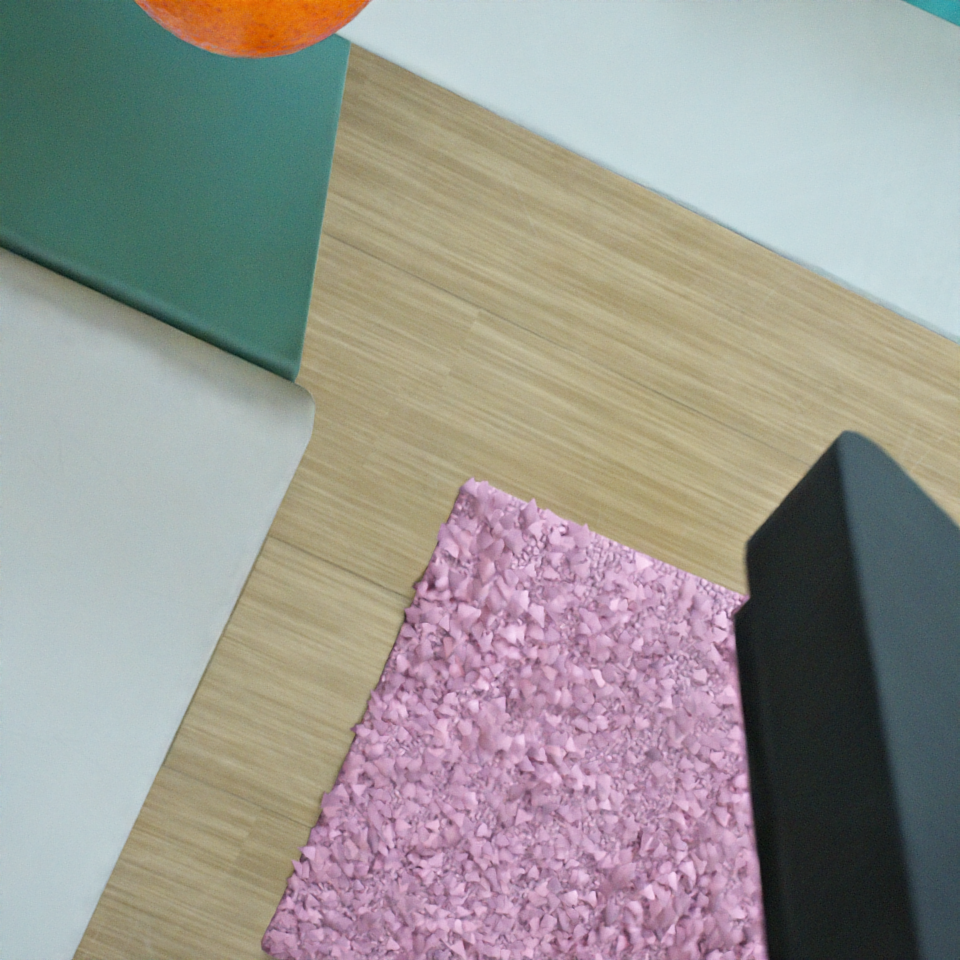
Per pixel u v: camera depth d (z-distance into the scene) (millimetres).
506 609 1638
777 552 102
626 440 1555
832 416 1531
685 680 1661
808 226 693
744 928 1793
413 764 1724
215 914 1839
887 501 103
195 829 1788
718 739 1687
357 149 1449
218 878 1816
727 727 1683
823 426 1536
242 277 943
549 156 1441
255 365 926
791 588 100
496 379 1536
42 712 1011
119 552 958
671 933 1802
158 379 909
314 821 1774
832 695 93
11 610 980
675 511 1584
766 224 694
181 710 1006
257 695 1707
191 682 995
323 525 1615
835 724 92
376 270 1497
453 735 1707
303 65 1014
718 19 658
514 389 1540
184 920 1845
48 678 1000
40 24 966
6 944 1095
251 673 1696
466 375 1537
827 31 658
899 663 94
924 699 94
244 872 1810
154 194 946
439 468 1580
